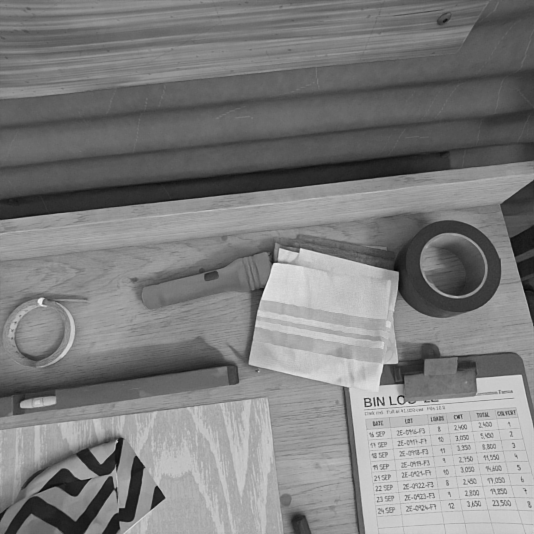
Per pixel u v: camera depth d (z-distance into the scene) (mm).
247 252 544
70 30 289
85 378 504
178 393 500
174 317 522
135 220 463
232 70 345
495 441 481
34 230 457
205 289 500
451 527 460
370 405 492
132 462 477
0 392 500
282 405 496
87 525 439
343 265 528
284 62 343
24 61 311
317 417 493
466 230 500
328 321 508
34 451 483
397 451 479
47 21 281
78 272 537
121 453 481
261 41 319
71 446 484
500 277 485
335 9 298
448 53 356
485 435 483
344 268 527
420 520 461
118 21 286
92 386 452
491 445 480
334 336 503
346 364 495
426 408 491
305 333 504
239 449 483
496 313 523
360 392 496
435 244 533
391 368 503
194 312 524
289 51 332
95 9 276
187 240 548
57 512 437
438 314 502
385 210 528
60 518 434
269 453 482
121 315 523
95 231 481
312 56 340
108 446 468
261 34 312
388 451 479
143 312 524
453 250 537
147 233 506
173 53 320
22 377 505
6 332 504
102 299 528
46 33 290
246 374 505
